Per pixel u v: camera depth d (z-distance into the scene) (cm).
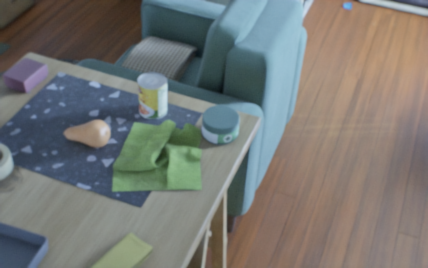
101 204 134.8
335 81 302.3
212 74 193.0
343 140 267.8
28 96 163.4
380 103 290.0
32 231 128.1
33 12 340.1
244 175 196.3
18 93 164.2
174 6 234.3
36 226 129.2
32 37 320.3
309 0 349.9
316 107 285.2
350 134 271.2
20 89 163.5
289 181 246.6
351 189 244.7
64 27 329.5
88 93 165.4
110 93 165.9
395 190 245.4
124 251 122.7
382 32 341.1
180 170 143.6
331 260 216.9
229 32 183.7
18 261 121.6
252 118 160.6
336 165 255.2
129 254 122.1
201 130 155.9
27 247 124.4
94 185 139.0
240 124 158.5
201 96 189.8
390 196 242.7
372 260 217.7
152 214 133.3
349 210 235.9
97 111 159.7
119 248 123.2
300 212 233.9
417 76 309.0
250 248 219.3
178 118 159.0
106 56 309.8
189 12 232.4
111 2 353.0
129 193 137.6
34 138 150.4
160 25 239.3
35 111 158.5
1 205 133.3
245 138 154.3
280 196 239.9
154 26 240.8
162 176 142.0
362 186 246.3
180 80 225.3
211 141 151.7
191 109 162.4
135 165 142.7
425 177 252.1
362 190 244.6
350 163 256.6
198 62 233.3
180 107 162.6
